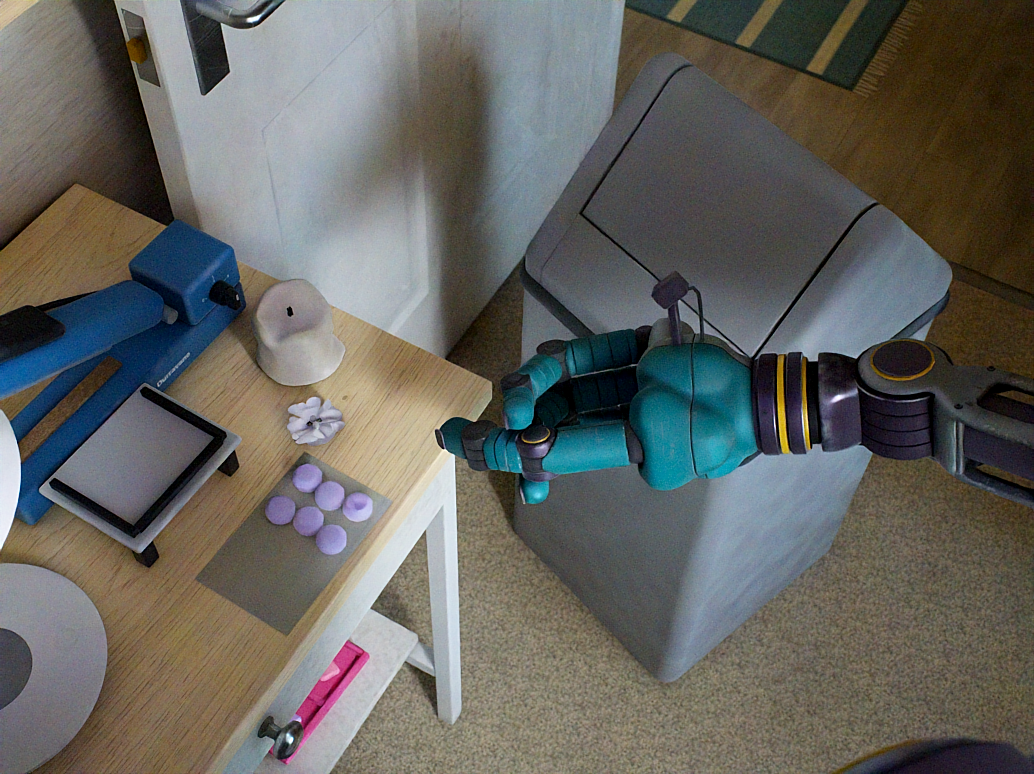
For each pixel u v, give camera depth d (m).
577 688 1.871
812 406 1.027
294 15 1.341
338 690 1.650
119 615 1.069
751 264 1.335
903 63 2.702
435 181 1.845
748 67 2.675
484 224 2.093
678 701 1.866
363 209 1.680
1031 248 2.410
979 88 2.665
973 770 0.498
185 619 1.069
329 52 1.435
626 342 1.104
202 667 1.045
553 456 1.044
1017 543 2.041
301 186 1.509
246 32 1.278
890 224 1.269
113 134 1.405
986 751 0.508
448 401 1.207
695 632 1.754
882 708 1.872
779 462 1.490
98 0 1.295
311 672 1.149
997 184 2.505
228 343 1.236
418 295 1.984
